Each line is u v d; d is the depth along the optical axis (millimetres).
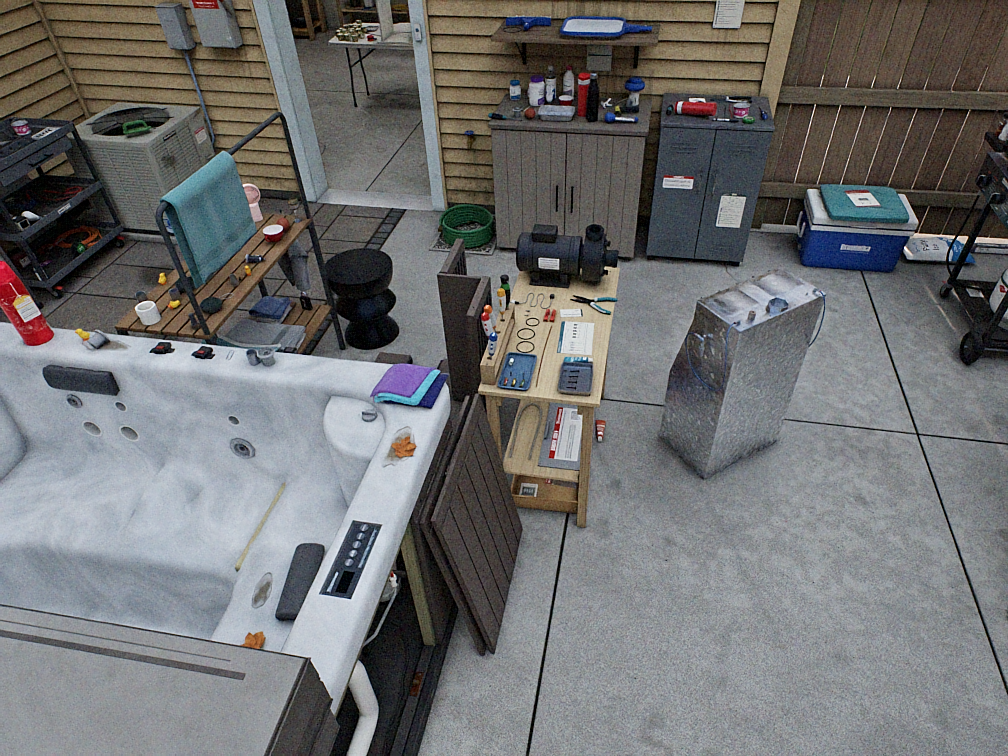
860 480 2965
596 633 2459
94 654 1268
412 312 3987
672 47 3948
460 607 2202
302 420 2233
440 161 4669
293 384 2151
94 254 4566
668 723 2221
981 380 3433
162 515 2304
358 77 7233
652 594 2571
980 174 3475
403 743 2114
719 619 2490
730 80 4012
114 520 2346
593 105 3809
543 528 2809
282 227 3039
